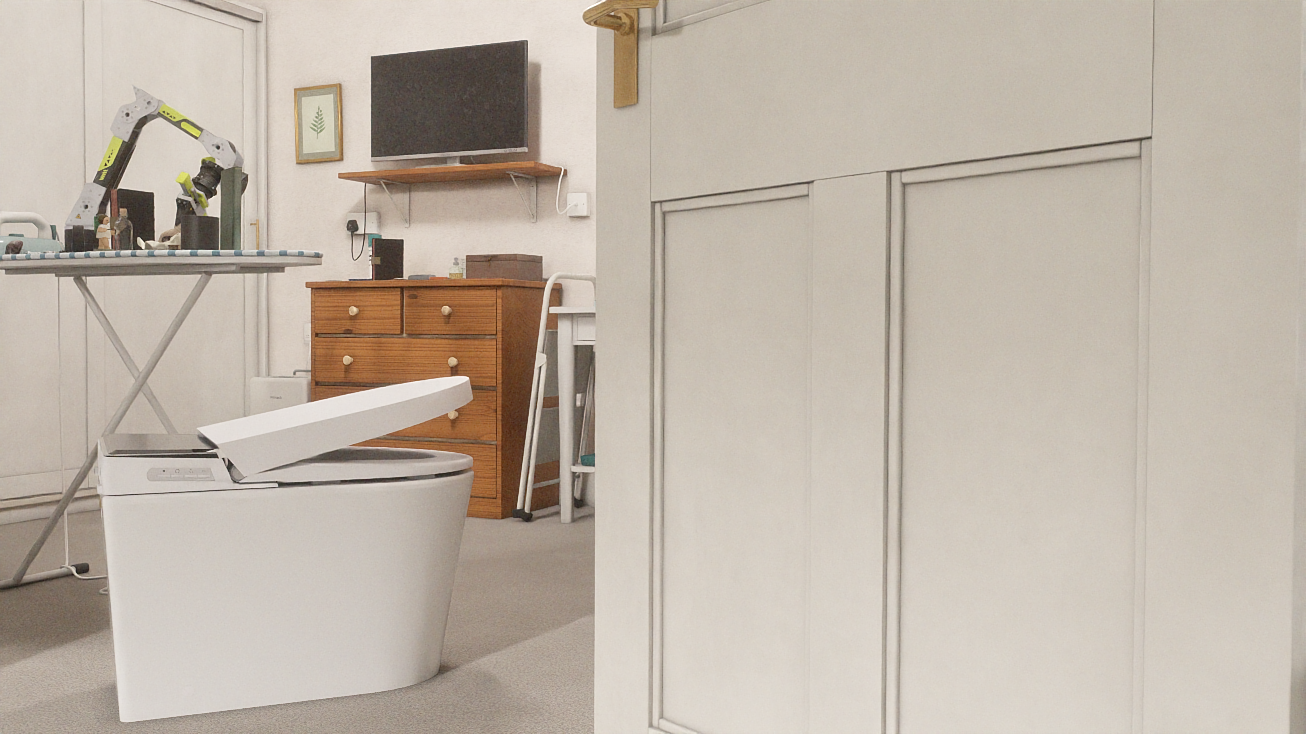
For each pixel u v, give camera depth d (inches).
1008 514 39.45
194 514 83.71
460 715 85.89
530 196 191.08
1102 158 36.35
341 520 88.09
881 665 43.24
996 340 39.73
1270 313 32.29
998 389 39.69
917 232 42.25
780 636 47.94
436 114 190.54
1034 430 38.64
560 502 189.78
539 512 181.48
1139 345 35.48
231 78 206.95
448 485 92.77
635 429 54.44
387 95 194.24
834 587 44.97
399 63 193.16
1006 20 38.70
